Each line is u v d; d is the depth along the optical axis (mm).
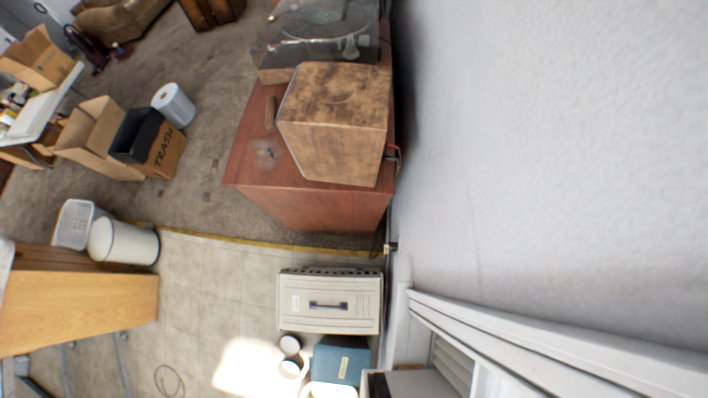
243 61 1725
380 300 939
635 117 72
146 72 1809
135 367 946
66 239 1017
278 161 558
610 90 86
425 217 568
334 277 929
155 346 1013
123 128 1044
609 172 93
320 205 694
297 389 923
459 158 369
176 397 913
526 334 131
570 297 116
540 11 131
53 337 438
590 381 73
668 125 55
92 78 1924
